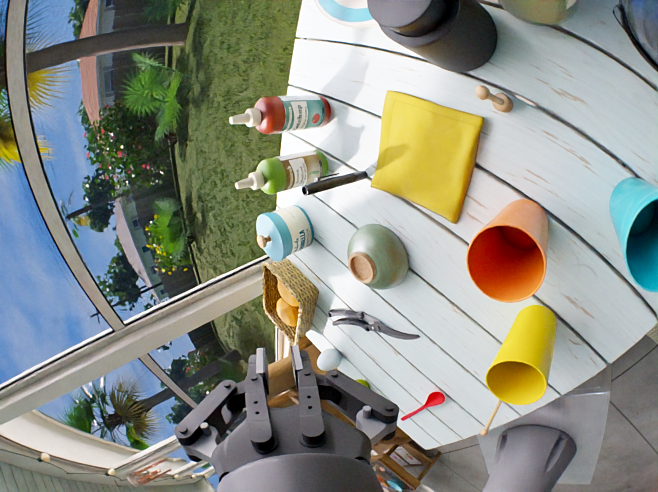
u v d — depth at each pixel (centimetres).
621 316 18.0
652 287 9.3
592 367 21.8
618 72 11.0
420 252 39.2
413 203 37.0
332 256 56.1
